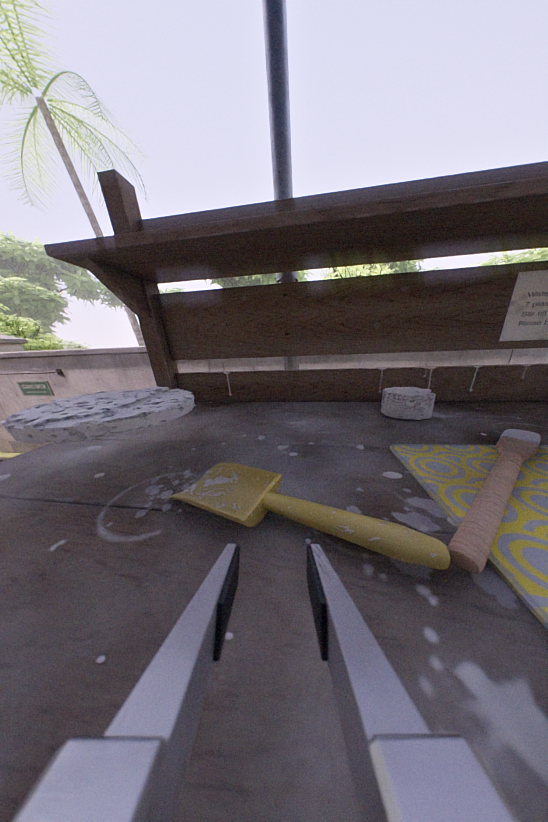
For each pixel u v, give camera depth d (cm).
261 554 13.5
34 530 16.1
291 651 9.1
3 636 10.0
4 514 17.8
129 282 40.9
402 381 46.1
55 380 148.6
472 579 11.6
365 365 116.6
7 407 164.1
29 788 6.4
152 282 45.8
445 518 15.7
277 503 15.3
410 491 18.6
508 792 6.1
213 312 46.3
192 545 14.3
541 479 18.9
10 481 22.6
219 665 8.8
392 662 8.7
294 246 32.5
